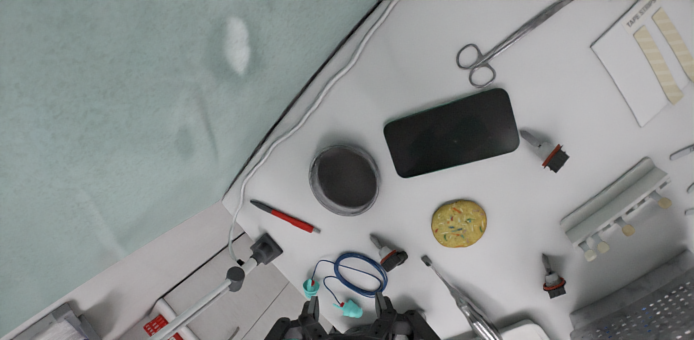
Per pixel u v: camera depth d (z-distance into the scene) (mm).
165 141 192
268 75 237
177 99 164
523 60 222
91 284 281
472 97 250
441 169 288
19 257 117
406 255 349
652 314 166
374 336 166
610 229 208
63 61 75
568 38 195
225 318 1147
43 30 58
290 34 204
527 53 218
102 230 205
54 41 65
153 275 564
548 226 265
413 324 183
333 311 466
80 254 196
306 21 203
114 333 771
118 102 121
